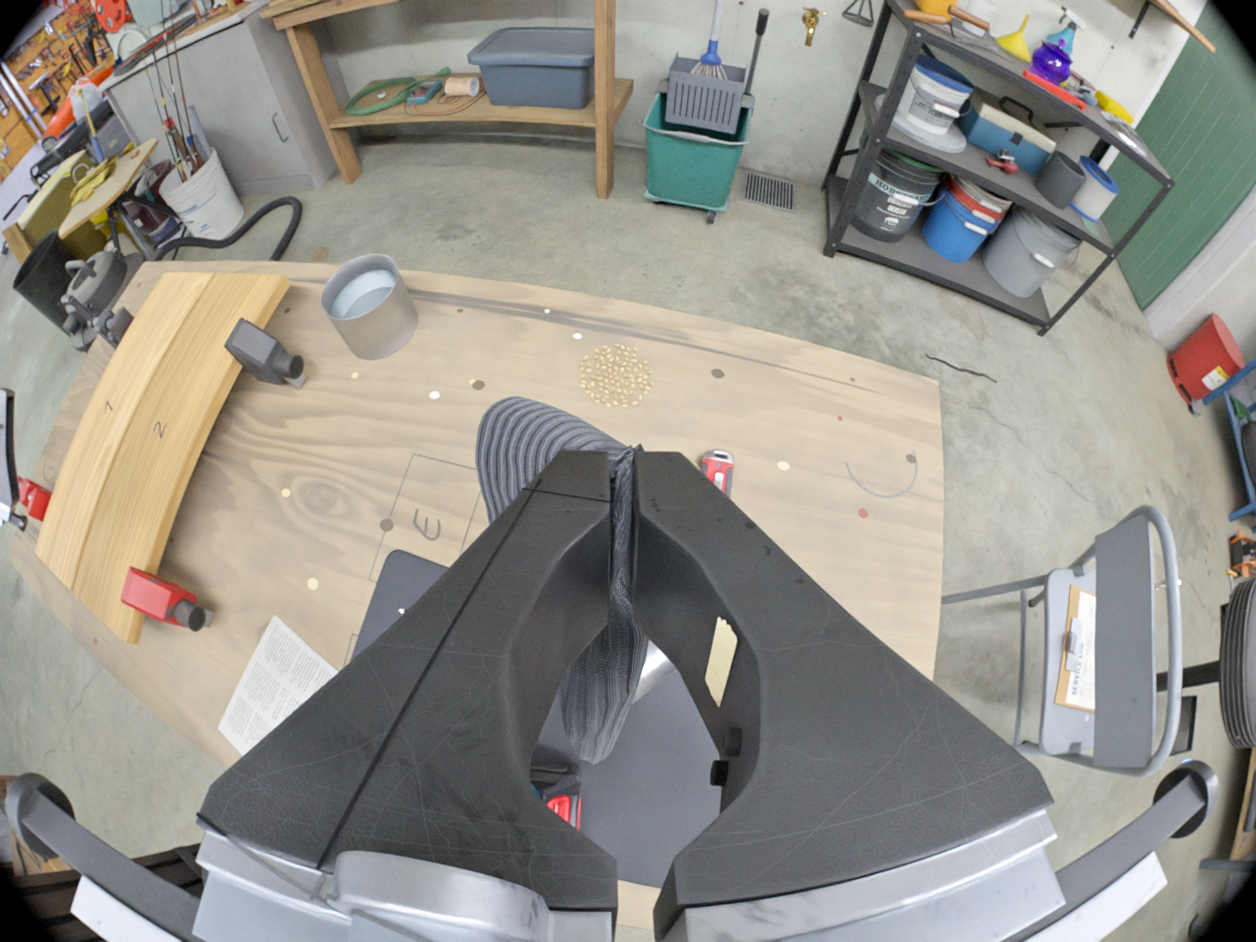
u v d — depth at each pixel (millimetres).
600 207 1644
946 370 1433
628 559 97
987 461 1314
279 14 928
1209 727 893
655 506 83
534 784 315
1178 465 1345
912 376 531
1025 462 1317
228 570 423
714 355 529
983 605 1148
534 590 65
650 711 394
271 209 1683
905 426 505
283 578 425
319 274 573
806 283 1536
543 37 1278
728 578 68
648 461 96
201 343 449
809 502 470
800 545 454
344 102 1636
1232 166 796
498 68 1269
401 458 477
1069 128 1056
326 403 499
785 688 52
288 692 382
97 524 360
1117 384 1478
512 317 543
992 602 1150
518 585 66
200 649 388
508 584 66
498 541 74
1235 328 1214
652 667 369
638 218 1625
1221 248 1042
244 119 1349
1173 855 698
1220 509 1268
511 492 141
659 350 530
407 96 1460
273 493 458
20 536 404
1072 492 1282
